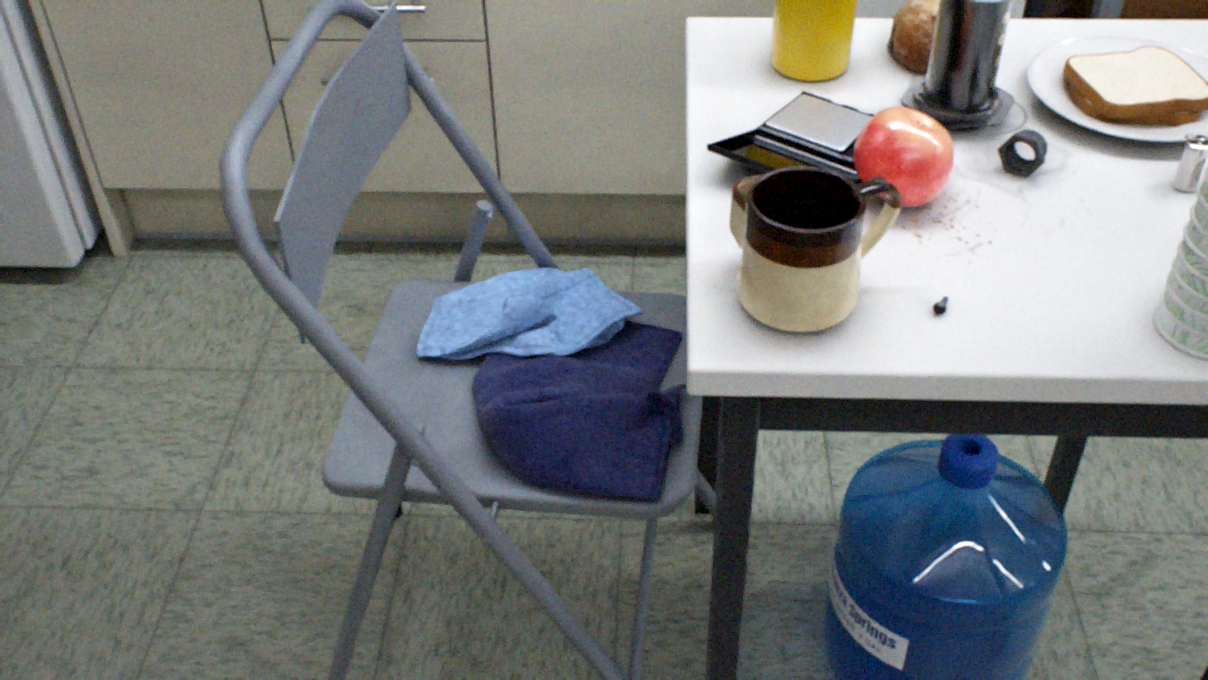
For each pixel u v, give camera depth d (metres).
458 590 1.720
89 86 2.079
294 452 1.925
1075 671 1.607
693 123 1.212
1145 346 0.956
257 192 2.280
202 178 2.187
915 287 1.015
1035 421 1.012
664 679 1.607
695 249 1.058
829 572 1.567
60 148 2.149
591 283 1.466
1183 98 1.171
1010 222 1.081
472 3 1.953
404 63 1.365
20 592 1.729
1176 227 1.071
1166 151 1.162
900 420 1.018
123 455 1.926
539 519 1.815
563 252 2.302
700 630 1.664
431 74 2.036
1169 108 1.173
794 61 1.257
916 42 1.259
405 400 1.356
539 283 1.456
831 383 0.947
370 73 1.277
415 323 1.454
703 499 1.759
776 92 1.254
